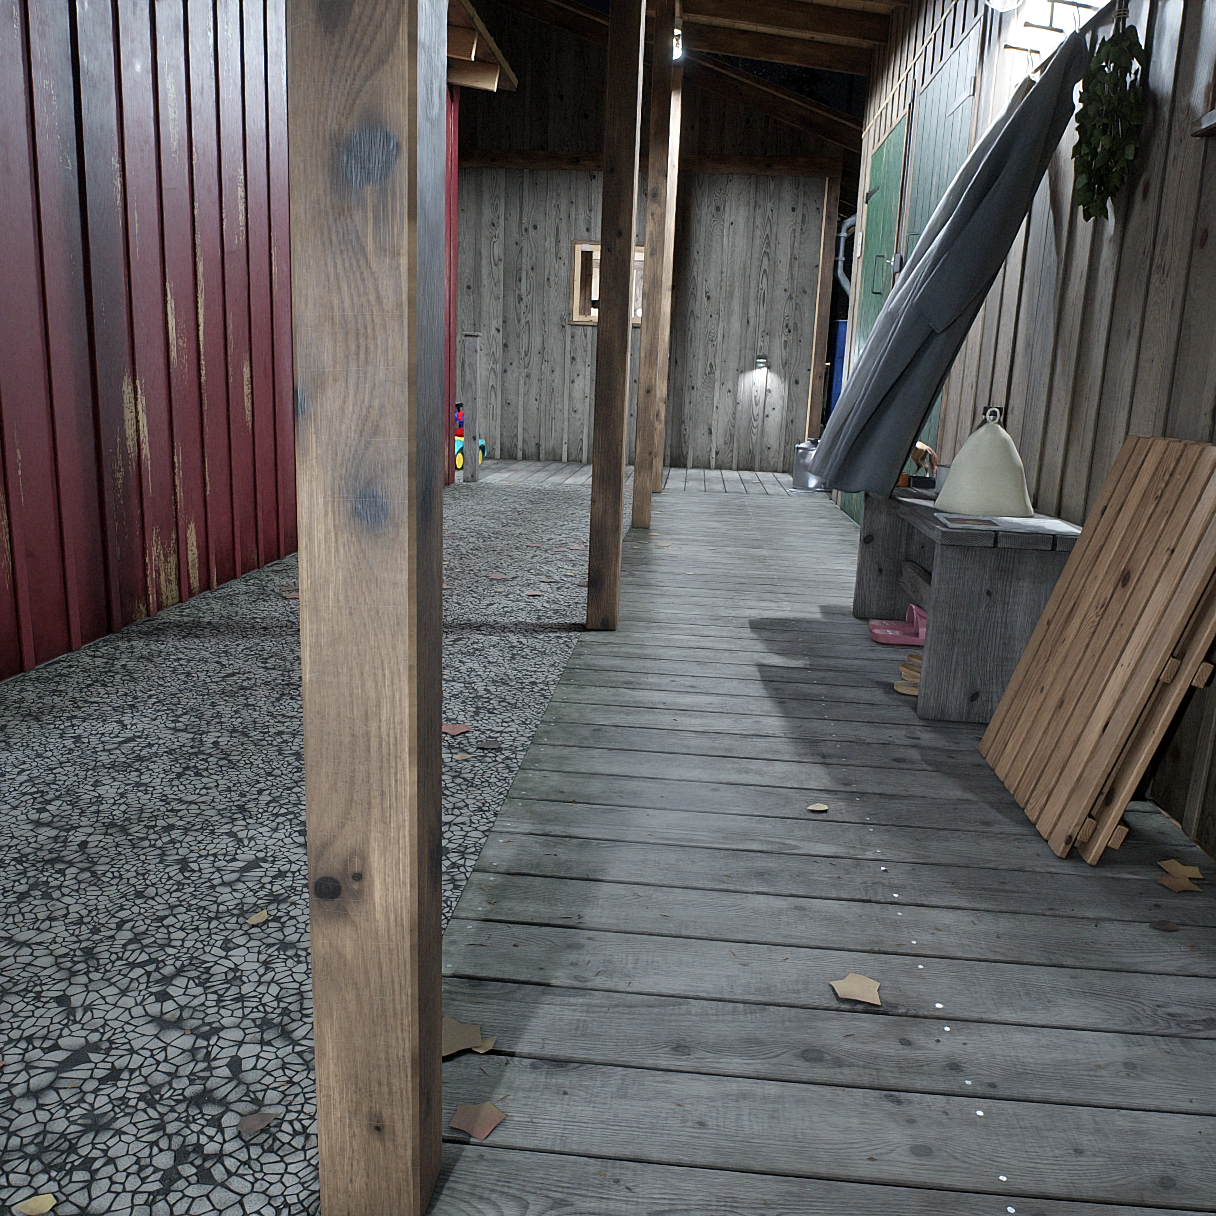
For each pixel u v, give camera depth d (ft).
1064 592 6.567
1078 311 7.951
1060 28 8.446
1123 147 6.833
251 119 11.195
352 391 2.362
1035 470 8.769
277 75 11.776
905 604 10.817
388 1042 2.749
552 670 8.531
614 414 9.434
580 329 27.229
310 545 2.455
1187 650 5.139
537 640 9.459
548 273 26.951
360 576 2.461
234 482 11.313
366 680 2.519
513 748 6.739
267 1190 3.040
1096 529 6.460
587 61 25.719
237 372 11.277
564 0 24.438
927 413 8.764
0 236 7.287
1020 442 9.312
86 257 8.345
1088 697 5.721
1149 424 6.648
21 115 7.413
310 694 2.541
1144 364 6.770
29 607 7.858
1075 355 7.968
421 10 2.208
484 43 17.843
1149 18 6.890
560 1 24.451
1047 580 7.334
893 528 10.650
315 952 2.707
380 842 2.616
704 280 26.663
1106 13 7.714
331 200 2.270
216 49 10.265
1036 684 6.506
